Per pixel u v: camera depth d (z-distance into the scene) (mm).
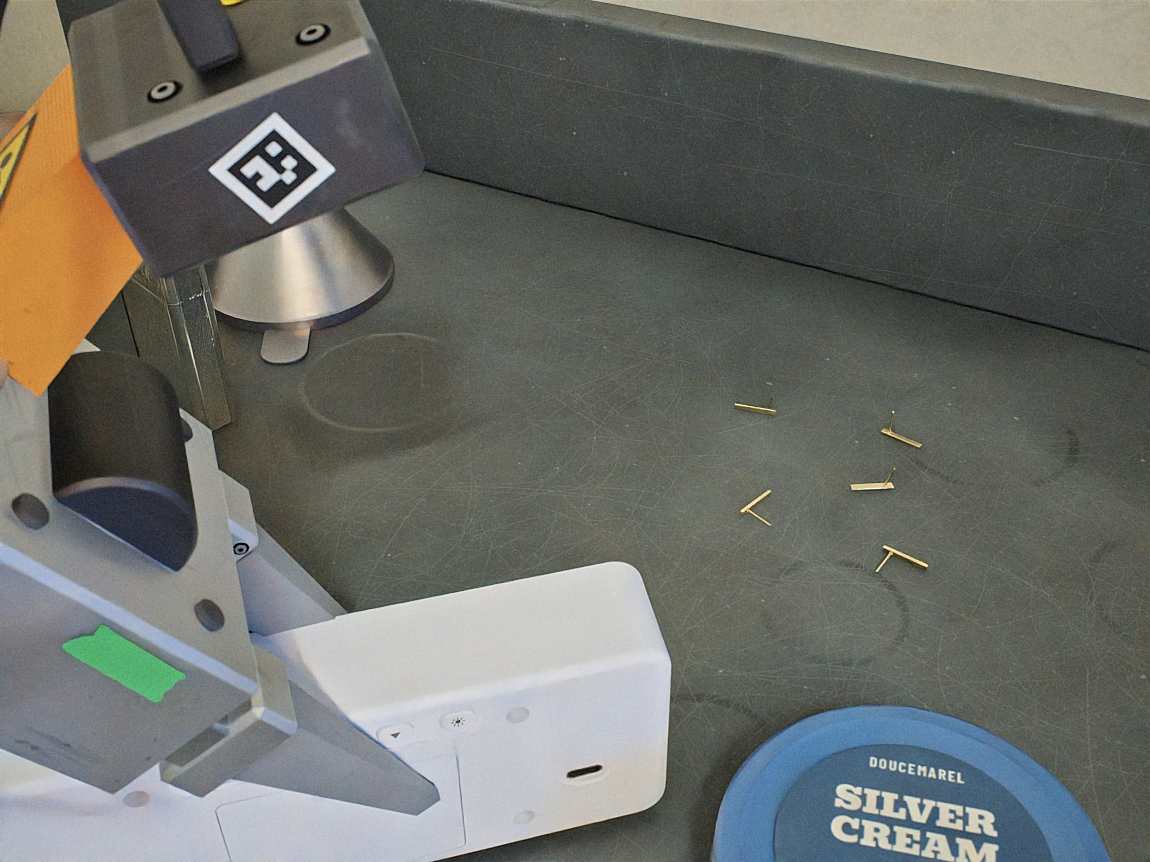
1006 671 365
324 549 408
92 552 205
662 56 517
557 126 561
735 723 351
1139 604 385
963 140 476
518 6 538
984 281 503
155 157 171
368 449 448
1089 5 450
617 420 459
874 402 466
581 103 548
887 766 297
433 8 558
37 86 751
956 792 291
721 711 355
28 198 178
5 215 181
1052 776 294
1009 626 378
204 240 181
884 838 282
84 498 207
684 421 458
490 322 510
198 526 242
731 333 502
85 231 182
